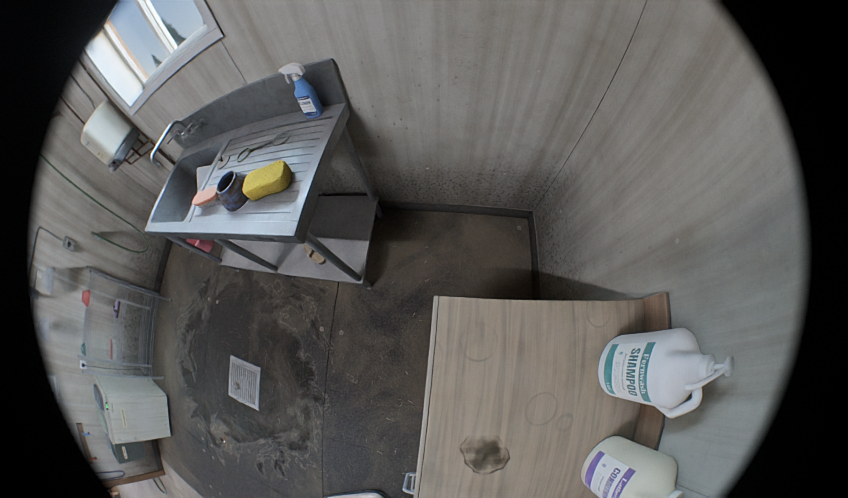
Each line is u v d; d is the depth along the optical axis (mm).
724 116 123
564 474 314
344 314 1377
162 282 1577
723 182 176
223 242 839
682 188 307
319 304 1408
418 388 1200
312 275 1251
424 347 1281
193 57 409
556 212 1084
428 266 1446
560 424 369
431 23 475
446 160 1096
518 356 438
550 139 849
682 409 161
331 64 598
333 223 1355
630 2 198
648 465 160
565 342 435
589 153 739
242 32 406
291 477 970
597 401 373
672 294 343
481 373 433
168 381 1192
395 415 1148
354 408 1171
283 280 1482
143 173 1036
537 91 646
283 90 678
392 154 1086
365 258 1263
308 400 1192
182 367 1254
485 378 429
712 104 145
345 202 1400
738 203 142
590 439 339
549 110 711
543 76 581
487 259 1434
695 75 156
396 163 1150
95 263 676
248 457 1004
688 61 155
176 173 850
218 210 658
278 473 974
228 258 1341
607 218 655
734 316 143
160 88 455
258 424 1117
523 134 860
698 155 235
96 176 584
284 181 613
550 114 727
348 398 1195
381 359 1271
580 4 293
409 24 482
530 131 835
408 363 1255
